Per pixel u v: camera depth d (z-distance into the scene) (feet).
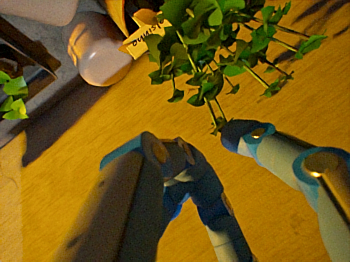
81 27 0.845
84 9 0.896
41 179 1.116
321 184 0.190
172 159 0.239
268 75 0.922
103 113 1.123
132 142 0.197
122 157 0.178
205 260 0.783
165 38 0.543
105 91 1.164
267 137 0.289
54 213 1.031
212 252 0.785
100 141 1.076
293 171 0.220
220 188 0.359
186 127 0.962
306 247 0.709
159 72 0.522
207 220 0.350
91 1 0.887
